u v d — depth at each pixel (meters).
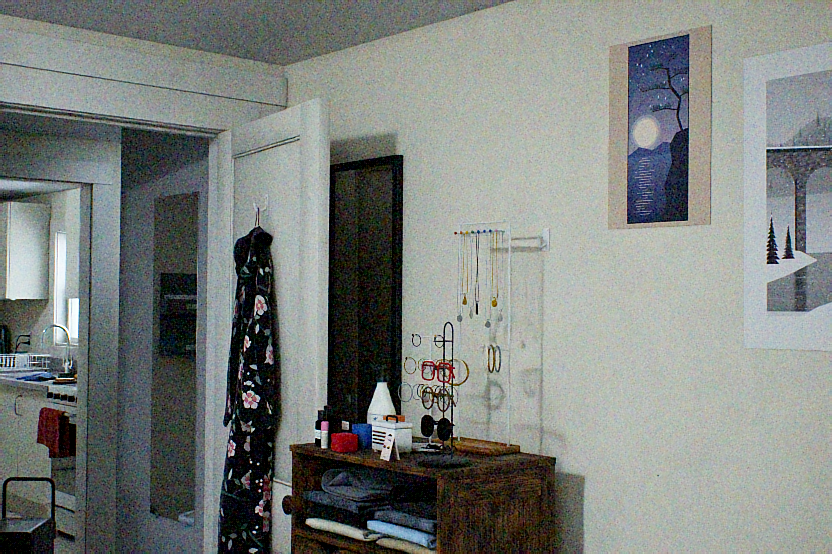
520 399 2.877
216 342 3.542
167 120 3.436
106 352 5.522
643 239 2.586
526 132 2.882
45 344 8.245
